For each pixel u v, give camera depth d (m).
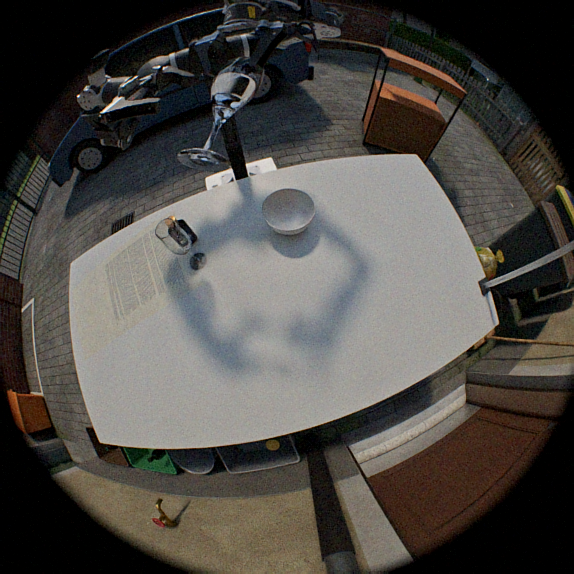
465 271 0.612
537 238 0.622
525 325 1.058
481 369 1.020
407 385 0.533
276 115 1.774
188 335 0.577
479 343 1.110
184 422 0.514
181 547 0.230
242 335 0.577
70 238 1.505
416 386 1.160
